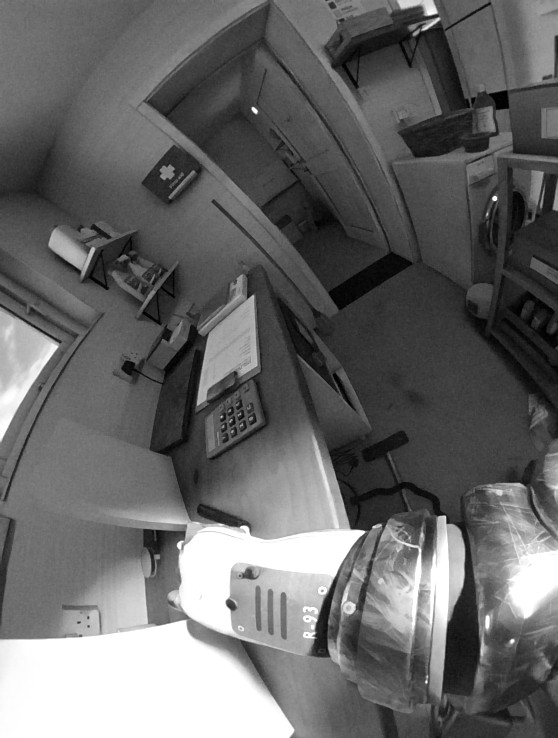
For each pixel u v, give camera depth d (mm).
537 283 305
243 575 52
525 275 342
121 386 629
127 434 567
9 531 138
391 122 475
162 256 1016
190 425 471
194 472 379
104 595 222
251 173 2098
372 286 1483
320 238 2502
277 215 2735
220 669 92
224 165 1920
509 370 620
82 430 298
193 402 513
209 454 353
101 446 312
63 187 440
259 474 278
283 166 2006
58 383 412
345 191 1248
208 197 810
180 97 379
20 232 315
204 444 398
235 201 862
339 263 1917
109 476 271
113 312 719
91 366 544
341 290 1703
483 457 591
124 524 227
